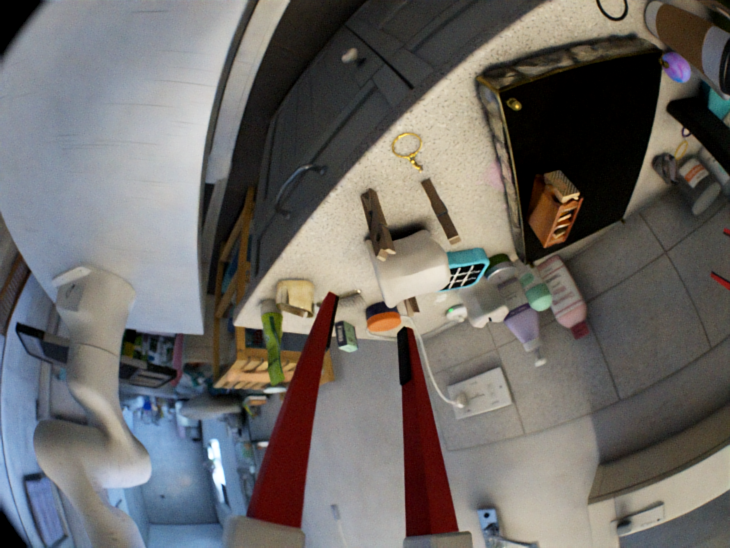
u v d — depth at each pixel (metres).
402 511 0.627
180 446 2.934
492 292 0.441
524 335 0.465
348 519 0.769
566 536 0.316
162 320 0.514
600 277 0.430
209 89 0.184
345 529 0.767
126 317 0.372
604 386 0.382
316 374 0.085
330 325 0.108
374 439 0.772
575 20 0.107
